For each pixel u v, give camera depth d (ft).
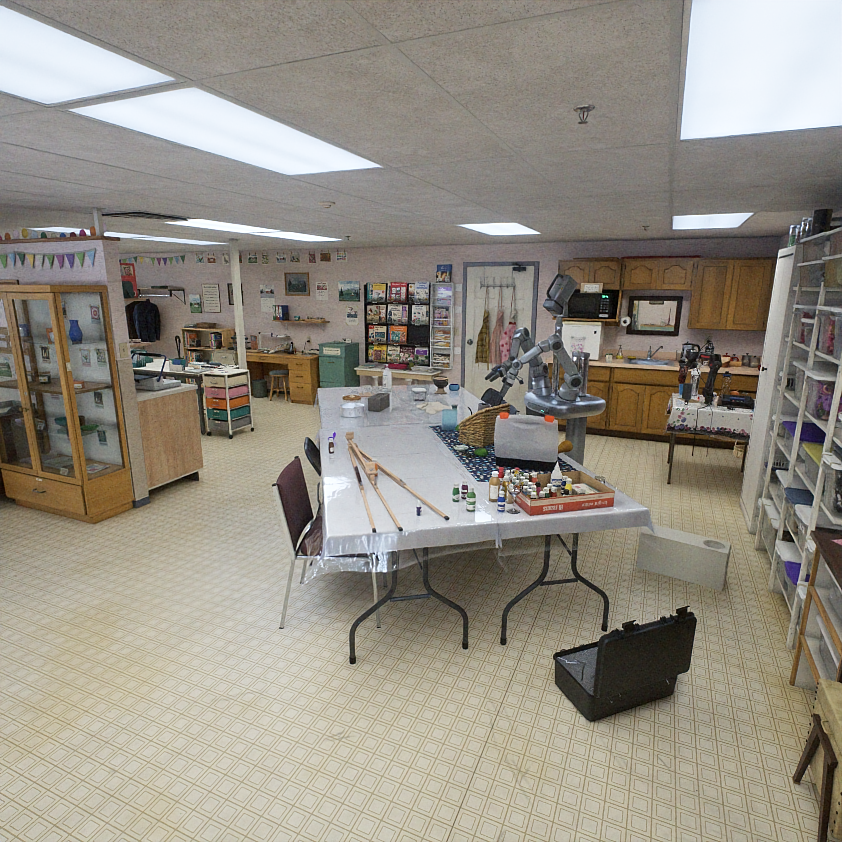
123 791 6.484
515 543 12.781
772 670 8.587
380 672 8.499
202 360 31.623
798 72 4.679
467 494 8.484
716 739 7.272
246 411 22.029
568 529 8.440
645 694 7.782
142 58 4.423
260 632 9.462
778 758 6.984
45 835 5.962
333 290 27.494
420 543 7.975
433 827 6.072
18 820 6.128
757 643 9.237
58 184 10.081
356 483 9.724
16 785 6.555
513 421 10.022
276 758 6.947
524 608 10.206
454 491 8.843
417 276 25.530
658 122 6.084
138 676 8.386
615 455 19.479
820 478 8.366
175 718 7.578
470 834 5.997
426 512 8.496
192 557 12.050
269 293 29.089
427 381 26.508
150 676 8.388
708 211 13.224
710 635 9.442
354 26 3.869
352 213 13.927
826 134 6.527
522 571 11.529
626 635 7.059
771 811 6.277
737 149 7.259
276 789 6.520
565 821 6.148
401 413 15.061
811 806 6.340
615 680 7.241
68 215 14.616
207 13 3.692
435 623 9.739
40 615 9.916
